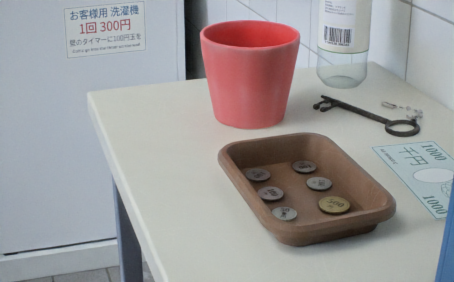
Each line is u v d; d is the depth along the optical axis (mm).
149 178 638
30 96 1640
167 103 808
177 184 628
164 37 1689
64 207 1785
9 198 1726
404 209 584
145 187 622
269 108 727
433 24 808
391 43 910
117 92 841
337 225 518
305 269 506
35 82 1631
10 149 1676
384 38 926
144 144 705
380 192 560
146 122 757
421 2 825
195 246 535
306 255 523
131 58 1684
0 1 1527
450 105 798
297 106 799
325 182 619
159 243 539
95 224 1834
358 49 825
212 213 581
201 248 533
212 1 1670
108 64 1672
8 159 1685
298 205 589
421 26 834
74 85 1665
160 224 565
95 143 1742
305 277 497
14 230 1766
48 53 1613
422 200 597
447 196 602
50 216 1783
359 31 815
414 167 655
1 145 1665
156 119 764
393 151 689
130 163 666
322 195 604
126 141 712
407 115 750
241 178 581
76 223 1815
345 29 812
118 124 752
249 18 1435
